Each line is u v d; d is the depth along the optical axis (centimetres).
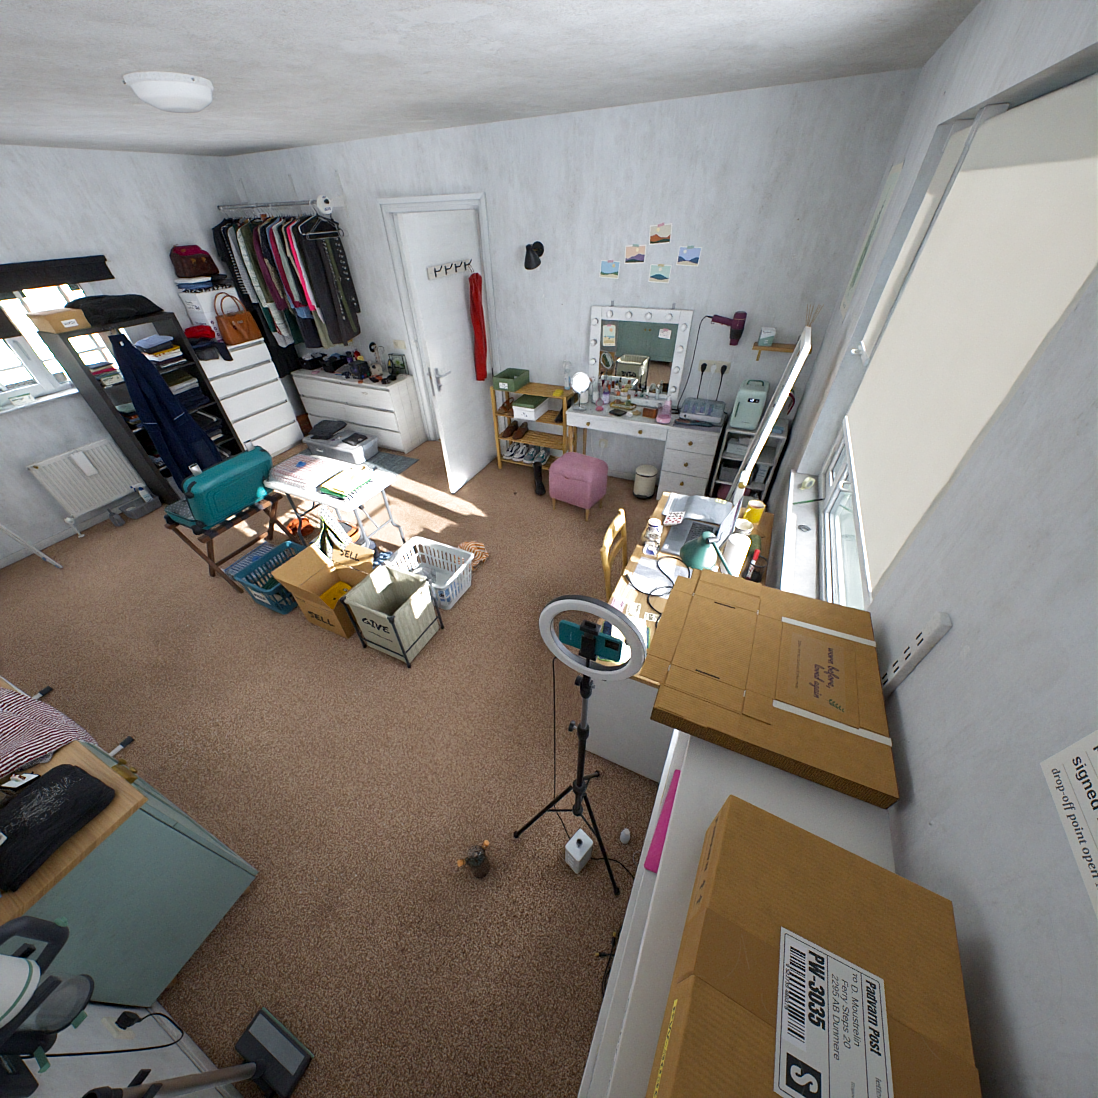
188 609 291.6
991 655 46.1
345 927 159.1
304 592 243.6
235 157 387.6
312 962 152.0
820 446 210.5
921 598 63.7
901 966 34.7
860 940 36.0
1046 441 47.3
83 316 309.3
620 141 265.1
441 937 155.9
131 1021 121.8
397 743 213.1
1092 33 62.4
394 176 336.5
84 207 324.2
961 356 80.2
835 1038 31.8
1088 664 35.0
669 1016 38.2
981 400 68.6
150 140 295.3
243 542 349.1
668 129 252.5
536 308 348.5
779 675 64.7
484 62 166.2
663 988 42.3
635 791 191.8
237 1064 134.3
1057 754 35.2
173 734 221.2
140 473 384.2
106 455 365.2
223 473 250.6
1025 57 84.2
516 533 345.0
